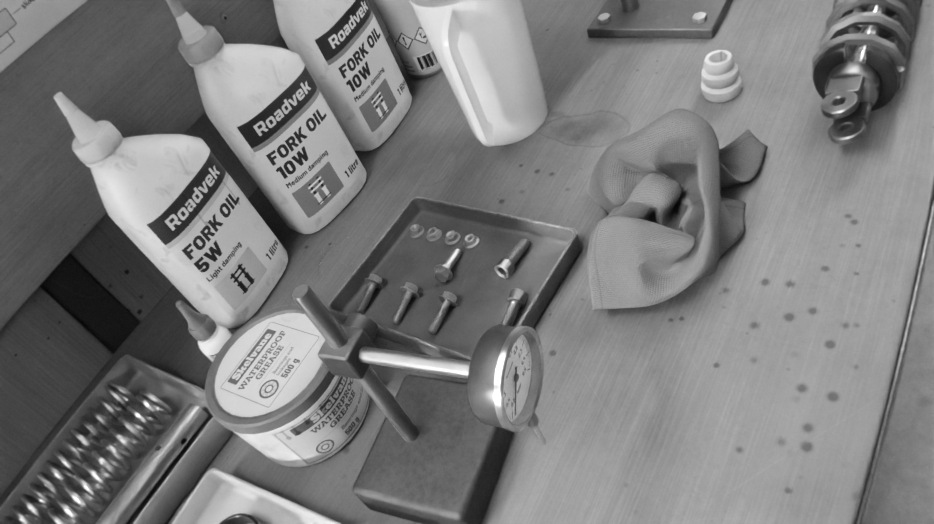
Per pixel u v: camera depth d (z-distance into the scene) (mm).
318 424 562
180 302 653
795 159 638
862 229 569
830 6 759
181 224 651
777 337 534
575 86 813
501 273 654
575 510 499
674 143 576
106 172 606
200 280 683
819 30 739
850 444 466
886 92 612
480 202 739
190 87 779
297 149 736
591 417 541
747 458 484
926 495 1242
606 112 766
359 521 549
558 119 785
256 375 574
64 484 663
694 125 574
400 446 538
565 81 825
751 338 540
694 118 580
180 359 734
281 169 733
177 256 660
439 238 718
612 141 733
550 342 597
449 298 641
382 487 521
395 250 730
